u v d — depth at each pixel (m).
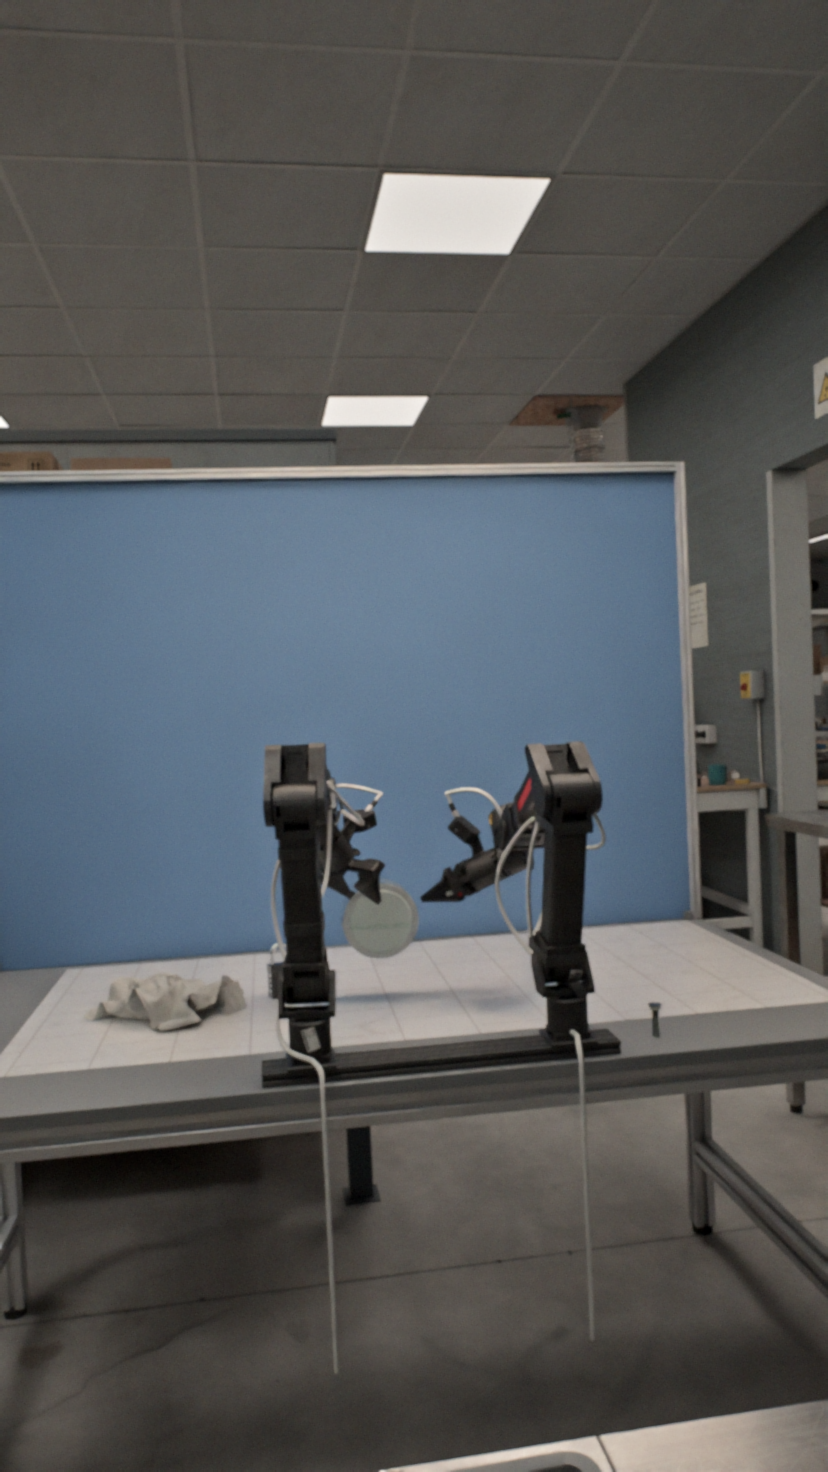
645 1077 1.504
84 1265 2.358
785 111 3.124
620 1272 2.226
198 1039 1.659
